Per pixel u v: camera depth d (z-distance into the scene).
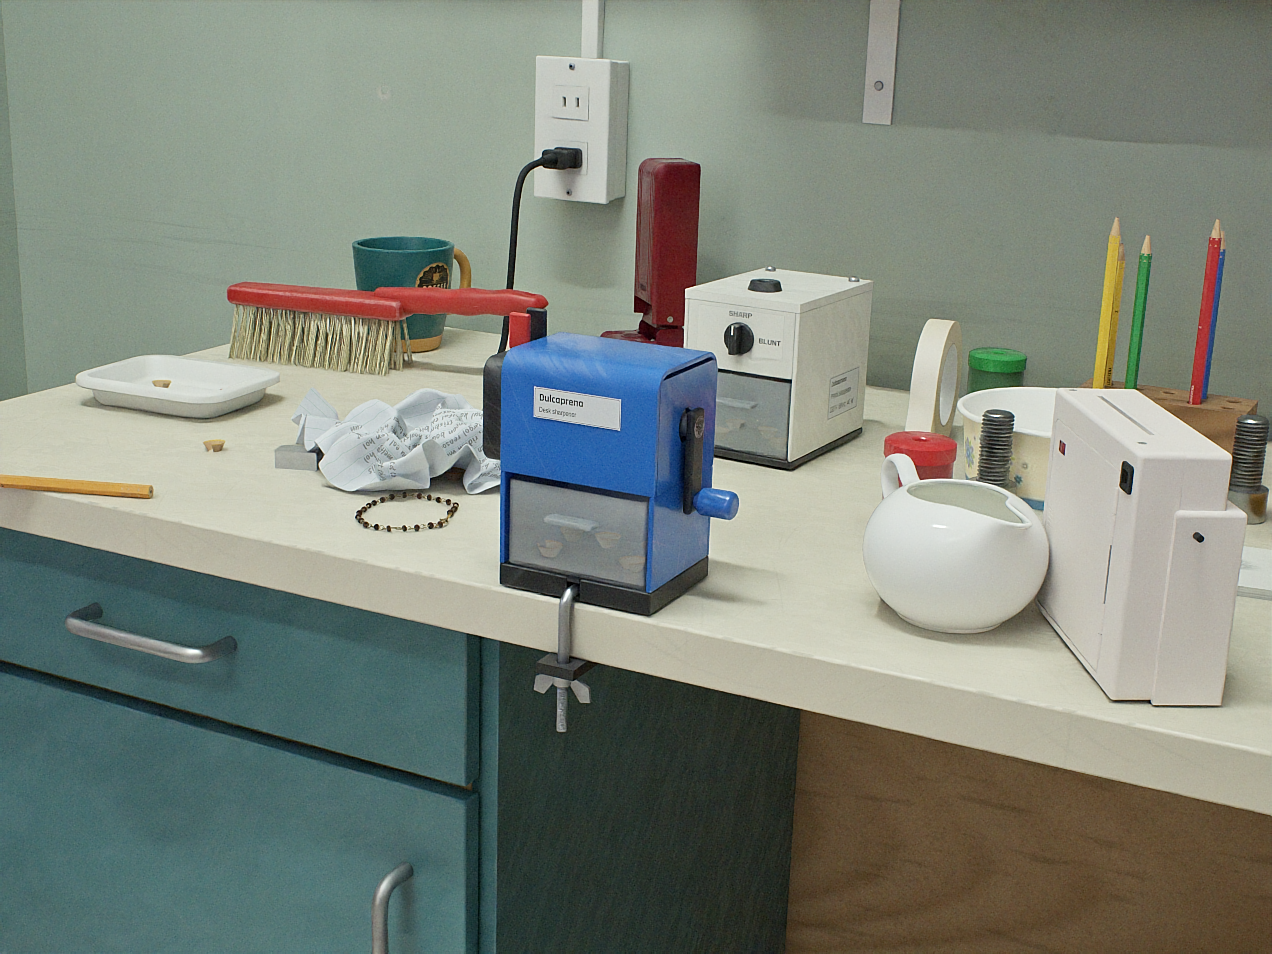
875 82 1.352
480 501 1.049
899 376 1.406
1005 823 1.423
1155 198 1.280
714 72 1.417
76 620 1.065
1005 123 1.318
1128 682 0.776
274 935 1.093
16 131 1.785
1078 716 0.770
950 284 1.368
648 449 0.842
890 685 0.809
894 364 1.406
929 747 1.438
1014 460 1.068
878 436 1.237
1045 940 1.432
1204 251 1.273
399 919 1.041
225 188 1.677
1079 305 1.325
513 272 1.391
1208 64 1.241
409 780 1.020
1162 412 0.820
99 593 1.092
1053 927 1.426
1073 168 1.303
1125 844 1.379
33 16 1.737
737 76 1.408
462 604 0.913
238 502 1.030
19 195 1.804
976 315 1.364
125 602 1.083
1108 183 1.293
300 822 1.059
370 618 0.995
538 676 0.893
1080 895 1.408
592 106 1.429
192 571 1.050
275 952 1.097
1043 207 1.320
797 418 1.131
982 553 0.825
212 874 1.106
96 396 1.243
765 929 1.493
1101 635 0.790
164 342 1.761
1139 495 0.750
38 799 1.166
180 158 1.694
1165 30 1.249
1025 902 1.432
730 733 1.339
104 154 1.738
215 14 1.633
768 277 1.203
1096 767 0.772
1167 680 0.773
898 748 1.452
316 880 1.065
